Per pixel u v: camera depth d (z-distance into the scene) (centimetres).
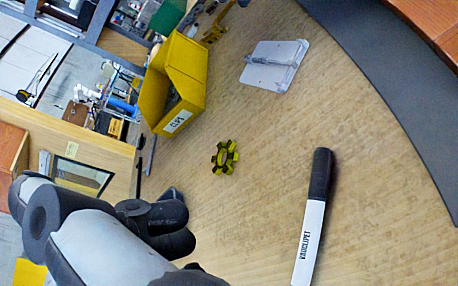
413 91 15.7
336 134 21.5
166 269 5.7
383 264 14.1
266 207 25.5
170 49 45.3
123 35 106.1
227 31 50.0
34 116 118.7
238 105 36.6
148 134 71.2
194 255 32.9
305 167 23.2
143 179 61.7
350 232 17.2
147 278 5.0
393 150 16.5
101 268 5.0
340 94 22.4
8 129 110.5
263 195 26.5
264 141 29.3
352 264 16.0
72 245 5.5
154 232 14.4
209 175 36.6
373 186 17.0
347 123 20.8
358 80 21.0
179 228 15.6
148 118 52.2
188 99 43.4
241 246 26.4
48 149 137.6
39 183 8.3
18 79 464.9
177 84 43.1
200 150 41.5
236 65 41.4
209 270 29.2
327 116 22.9
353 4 23.2
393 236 14.3
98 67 659.5
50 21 80.6
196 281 5.0
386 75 18.1
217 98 42.8
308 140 24.0
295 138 25.5
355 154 19.2
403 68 16.9
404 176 15.1
